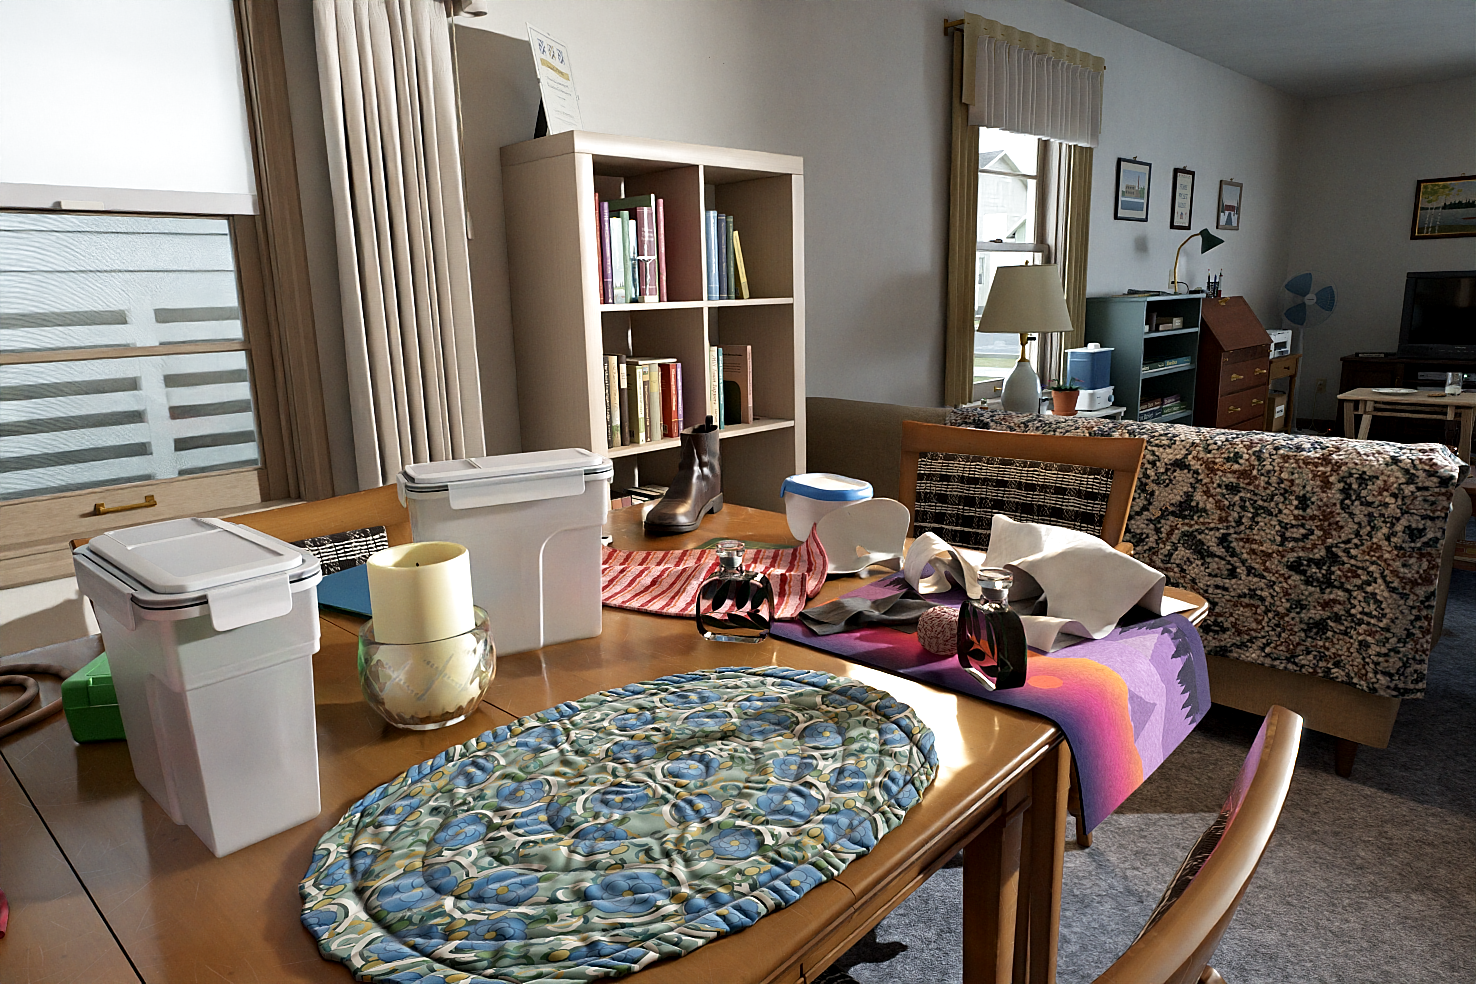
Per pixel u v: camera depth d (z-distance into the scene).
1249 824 0.545
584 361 2.237
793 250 2.688
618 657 1.093
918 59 3.531
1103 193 4.746
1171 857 1.903
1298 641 2.140
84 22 1.760
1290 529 2.109
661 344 2.624
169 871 0.703
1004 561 1.331
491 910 0.642
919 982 1.581
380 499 1.541
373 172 2.037
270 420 2.123
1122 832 1.994
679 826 0.739
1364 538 2.015
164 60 1.857
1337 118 6.657
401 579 0.880
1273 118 6.382
